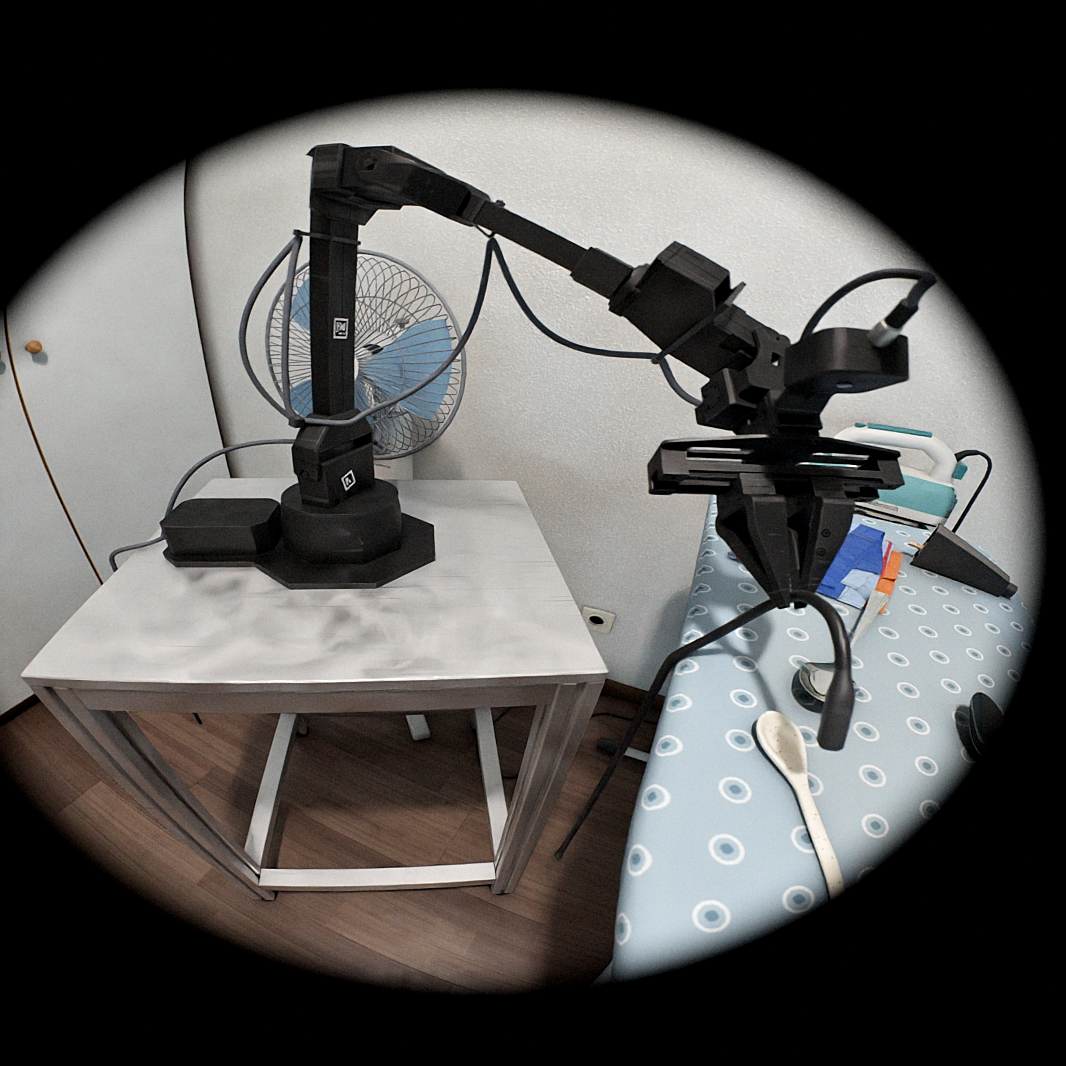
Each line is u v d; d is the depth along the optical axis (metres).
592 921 0.778
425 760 1.108
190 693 0.364
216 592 0.462
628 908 0.183
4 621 0.979
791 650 0.343
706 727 0.275
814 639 0.356
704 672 0.319
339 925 0.746
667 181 0.663
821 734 0.207
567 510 1.079
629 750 1.132
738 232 0.667
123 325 1.017
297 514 0.477
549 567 0.542
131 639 0.389
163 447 1.238
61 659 0.358
